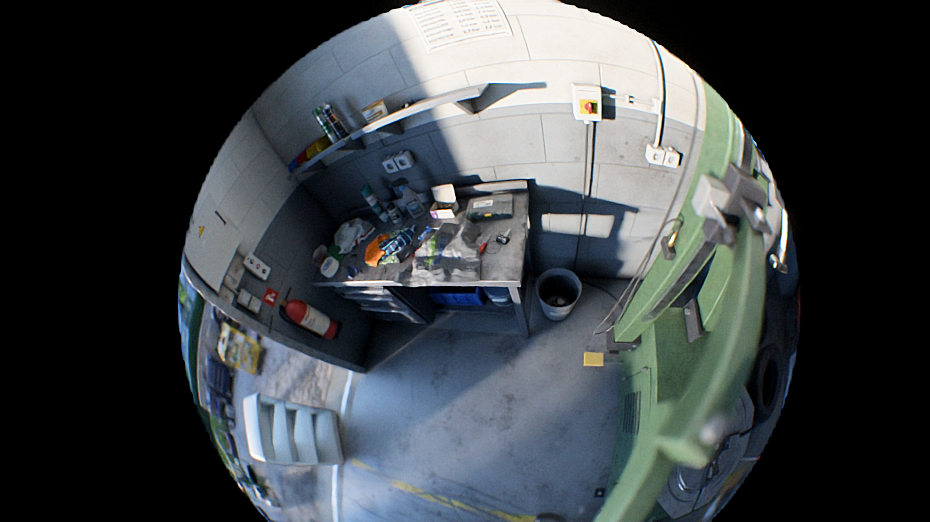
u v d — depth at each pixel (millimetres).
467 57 488
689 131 500
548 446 1264
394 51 420
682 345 799
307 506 1214
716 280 617
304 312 1140
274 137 659
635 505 144
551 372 1474
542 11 207
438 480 1291
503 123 766
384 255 1066
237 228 675
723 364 131
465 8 218
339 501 1264
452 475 1294
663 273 538
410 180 1106
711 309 656
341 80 493
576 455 1193
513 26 327
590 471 1118
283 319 1036
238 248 714
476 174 1038
